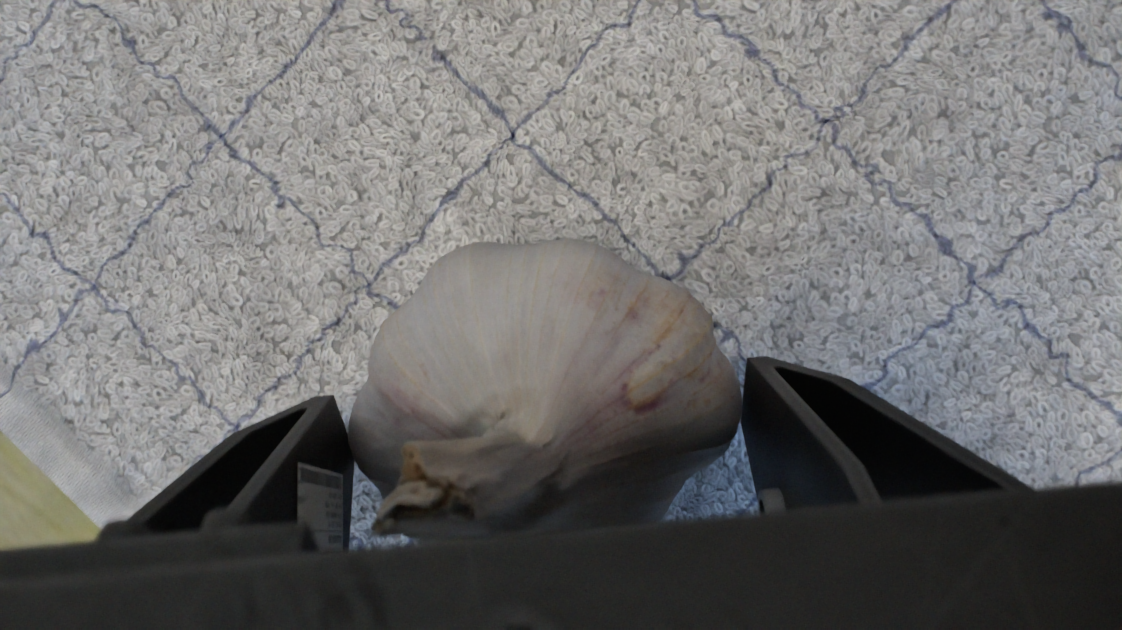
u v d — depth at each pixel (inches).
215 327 5.91
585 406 4.00
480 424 4.04
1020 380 5.52
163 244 5.89
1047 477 5.56
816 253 5.55
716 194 5.57
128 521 2.28
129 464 6.05
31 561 2.17
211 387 5.95
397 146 5.70
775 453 4.20
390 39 5.65
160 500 3.80
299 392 5.90
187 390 5.97
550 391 3.94
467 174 5.68
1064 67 5.33
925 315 5.53
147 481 6.05
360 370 5.86
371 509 5.94
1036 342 5.49
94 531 6.29
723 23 5.47
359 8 5.65
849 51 5.43
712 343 4.50
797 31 5.44
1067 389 5.50
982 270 5.48
